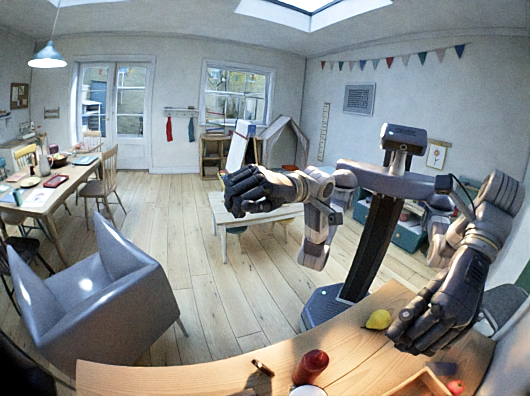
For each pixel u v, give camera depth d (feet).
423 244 6.094
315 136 13.299
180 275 4.143
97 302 1.056
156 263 2.057
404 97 7.579
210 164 12.070
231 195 0.902
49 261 2.243
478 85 4.645
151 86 9.586
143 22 7.288
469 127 5.096
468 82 4.987
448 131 5.864
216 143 12.165
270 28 9.031
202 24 8.488
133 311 1.413
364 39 8.760
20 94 4.154
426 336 0.335
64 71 6.428
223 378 0.746
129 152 10.272
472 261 0.432
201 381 0.666
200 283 4.062
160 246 5.029
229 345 2.495
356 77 10.026
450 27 4.972
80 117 8.093
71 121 7.336
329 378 0.804
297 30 9.004
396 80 7.878
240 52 11.777
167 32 9.181
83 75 7.724
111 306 1.155
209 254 5.266
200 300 3.521
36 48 4.677
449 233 0.998
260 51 12.383
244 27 9.026
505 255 2.227
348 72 10.527
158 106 10.087
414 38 6.750
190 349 2.163
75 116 7.789
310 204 1.522
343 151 10.998
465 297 0.348
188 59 10.360
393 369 0.768
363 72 9.575
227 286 4.167
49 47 2.421
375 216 2.843
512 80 3.422
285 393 0.671
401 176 2.265
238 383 0.725
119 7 5.223
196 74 10.801
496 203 0.520
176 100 10.551
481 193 0.614
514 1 1.888
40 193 2.093
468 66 4.889
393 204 2.688
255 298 3.920
